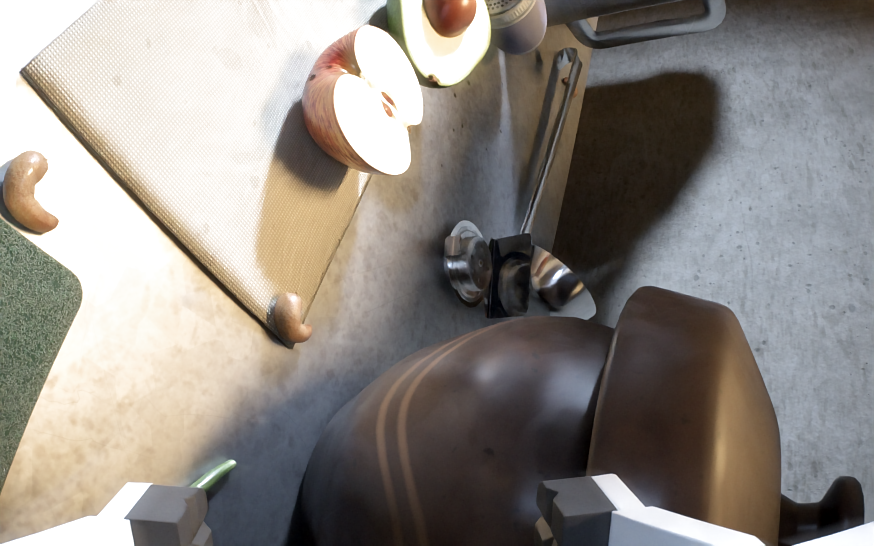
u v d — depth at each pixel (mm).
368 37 278
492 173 482
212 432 231
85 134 189
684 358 182
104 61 195
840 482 195
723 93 713
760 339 477
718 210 594
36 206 166
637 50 868
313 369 286
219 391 236
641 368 181
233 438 240
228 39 249
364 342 322
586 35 584
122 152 202
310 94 263
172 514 89
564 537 92
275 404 262
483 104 479
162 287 217
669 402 170
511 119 528
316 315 292
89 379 187
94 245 193
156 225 217
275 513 254
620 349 188
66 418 177
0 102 163
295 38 288
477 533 182
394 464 212
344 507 221
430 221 392
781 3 791
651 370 180
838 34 687
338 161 284
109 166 197
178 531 87
